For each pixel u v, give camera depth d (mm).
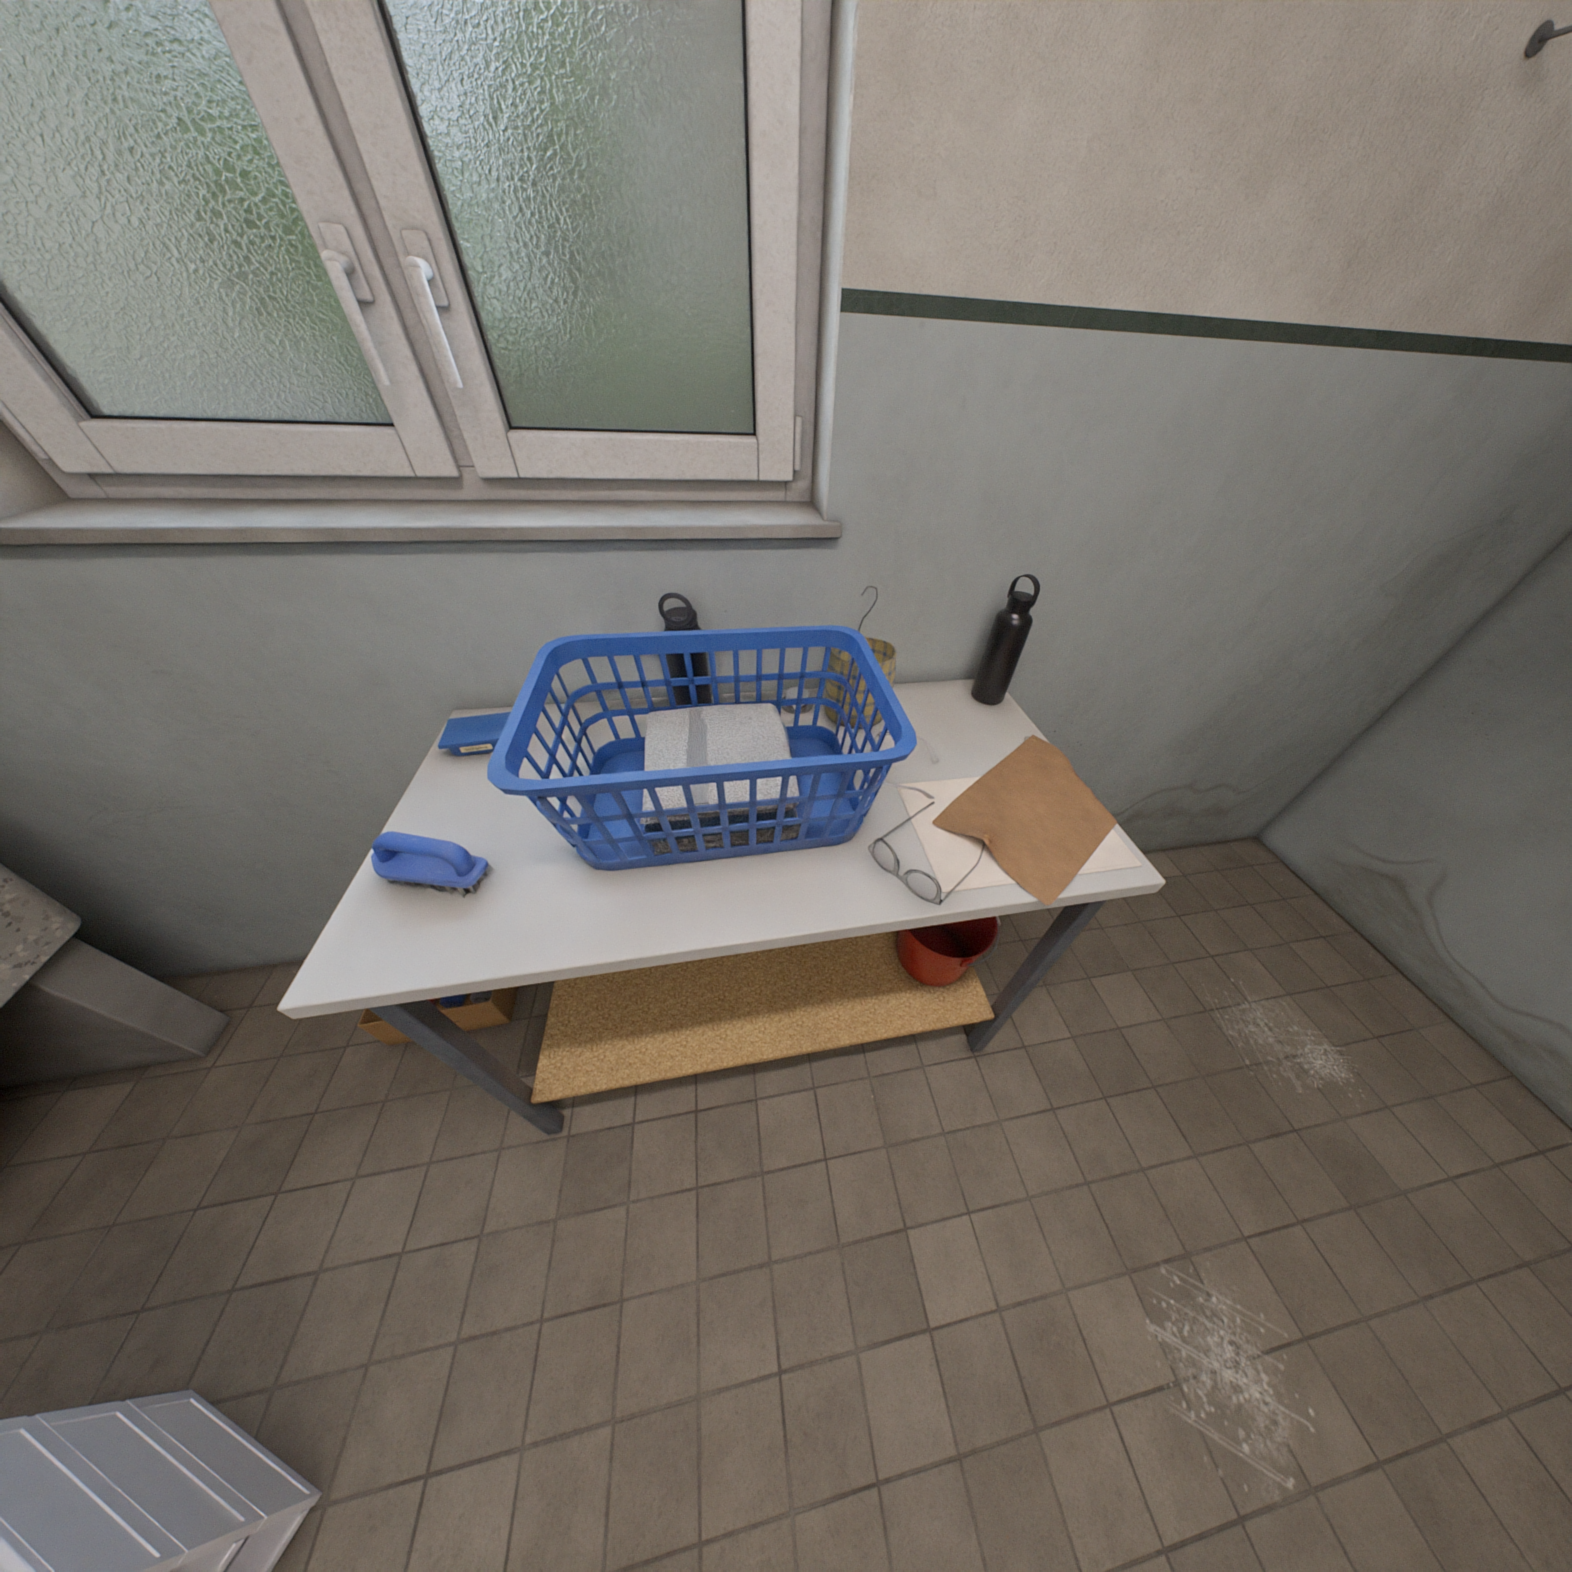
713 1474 842
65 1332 921
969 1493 841
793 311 761
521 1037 1327
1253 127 641
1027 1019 1427
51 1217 1031
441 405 778
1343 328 818
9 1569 532
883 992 1226
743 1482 837
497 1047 1307
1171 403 848
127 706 878
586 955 631
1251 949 1630
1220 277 742
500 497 874
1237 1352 973
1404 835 1562
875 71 558
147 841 1077
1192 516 998
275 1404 873
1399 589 1233
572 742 936
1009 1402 914
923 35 547
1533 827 1308
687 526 825
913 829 816
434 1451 845
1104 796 1619
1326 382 870
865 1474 849
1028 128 607
